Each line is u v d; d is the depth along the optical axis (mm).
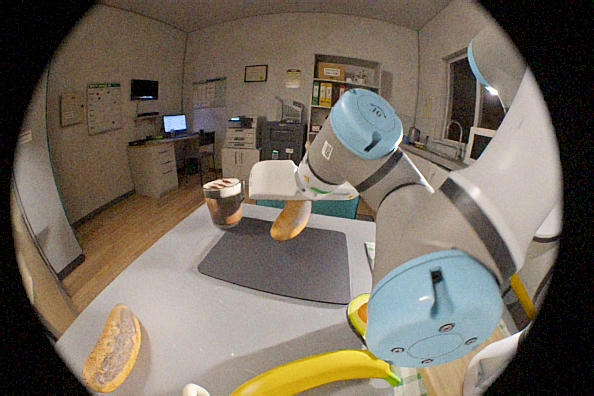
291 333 192
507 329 91
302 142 2201
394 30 1587
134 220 1546
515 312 300
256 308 225
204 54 2298
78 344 73
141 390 75
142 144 1887
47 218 504
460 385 61
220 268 284
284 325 203
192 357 141
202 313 203
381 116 121
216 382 119
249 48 2175
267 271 290
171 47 1960
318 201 604
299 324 205
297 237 384
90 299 604
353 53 1943
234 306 223
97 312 137
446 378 82
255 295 246
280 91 2416
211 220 426
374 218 1963
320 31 1880
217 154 3056
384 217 109
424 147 1430
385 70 1941
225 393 109
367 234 410
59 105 650
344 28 1780
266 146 2314
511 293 377
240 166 2507
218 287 251
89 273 777
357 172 147
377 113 120
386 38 1695
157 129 2370
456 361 96
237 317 207
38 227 409
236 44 2165
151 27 1368
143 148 1804
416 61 1726
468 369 74
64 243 659
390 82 2002
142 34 1304
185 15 1520
